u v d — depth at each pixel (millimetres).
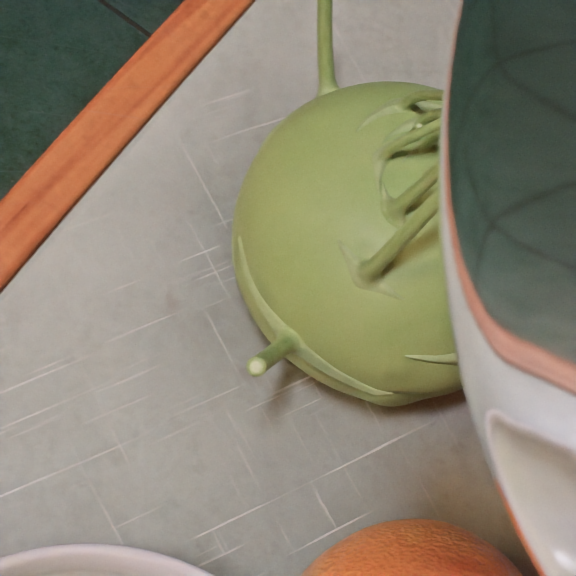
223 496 352
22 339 351
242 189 345
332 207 317
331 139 326
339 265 316
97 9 1437
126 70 392
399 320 316
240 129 396
